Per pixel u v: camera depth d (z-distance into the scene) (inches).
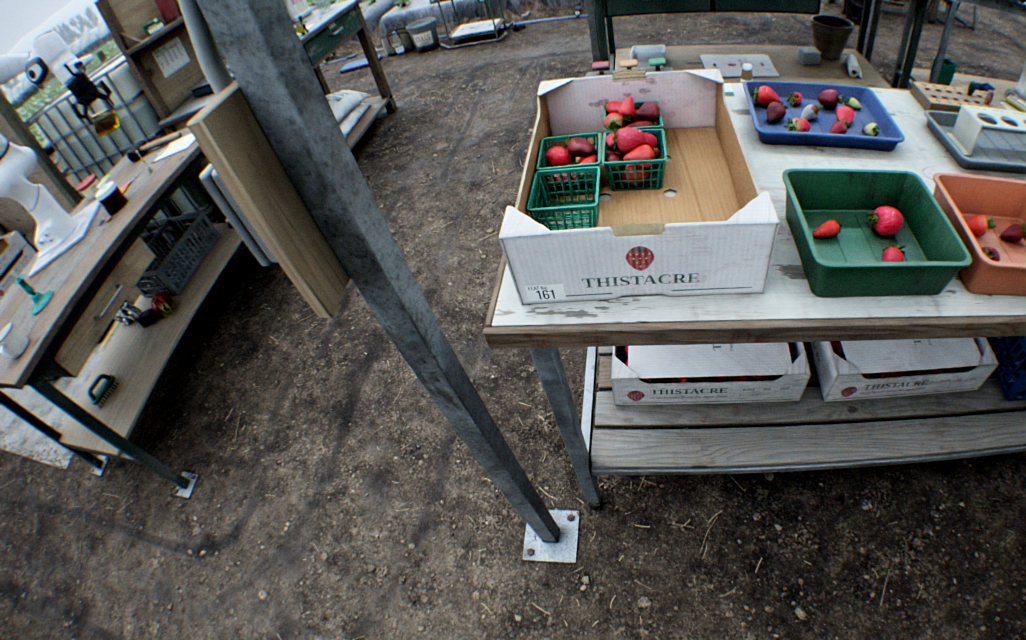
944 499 47.54
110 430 46.83
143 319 66.83
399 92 134.82
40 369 37.37
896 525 46.95
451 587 49.14
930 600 41.27
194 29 10.85
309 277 16.50
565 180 31.38
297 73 12.74
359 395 66.53
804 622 42.73
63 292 42.16
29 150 43.60
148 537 54.51
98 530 55.27
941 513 46.64
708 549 48.87
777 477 52.77
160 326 67.48
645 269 24.31
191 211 87.07
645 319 25.23
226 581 50.39
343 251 17.88
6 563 50.98
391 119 122.42
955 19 146.25
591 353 53.21
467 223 87.51
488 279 77.61
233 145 12.33
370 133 119.22
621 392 46.04
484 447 31.47
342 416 64.62
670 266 24.07
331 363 70.86
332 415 64.94
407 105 127.17
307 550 52.78
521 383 64.73
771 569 46.61
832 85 37.09
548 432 59.89
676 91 33.93
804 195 28.14
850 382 42.35
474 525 53.42
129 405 57.38
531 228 23.07
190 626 46.48
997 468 48.29
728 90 40.12
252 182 13.32
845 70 91.77
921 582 42.64
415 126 117.06
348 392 67.08
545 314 26.22
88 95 39.67
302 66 12.93
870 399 44.72
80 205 59.48
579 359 66.06
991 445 39.46
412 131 115.43
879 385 42.66
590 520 52.46
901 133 31.73
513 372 66.00
